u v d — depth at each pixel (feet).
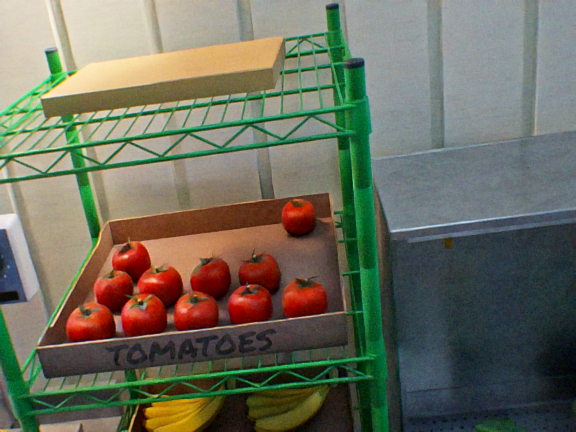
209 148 4.209
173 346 2.988
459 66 3.959
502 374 4.561
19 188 4.408
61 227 4.458
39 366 3.368
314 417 4.303
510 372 4.553
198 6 3.875
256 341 2.965
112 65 3.397
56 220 4.439
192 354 3.005
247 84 2.825
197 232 4.217
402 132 4.127
